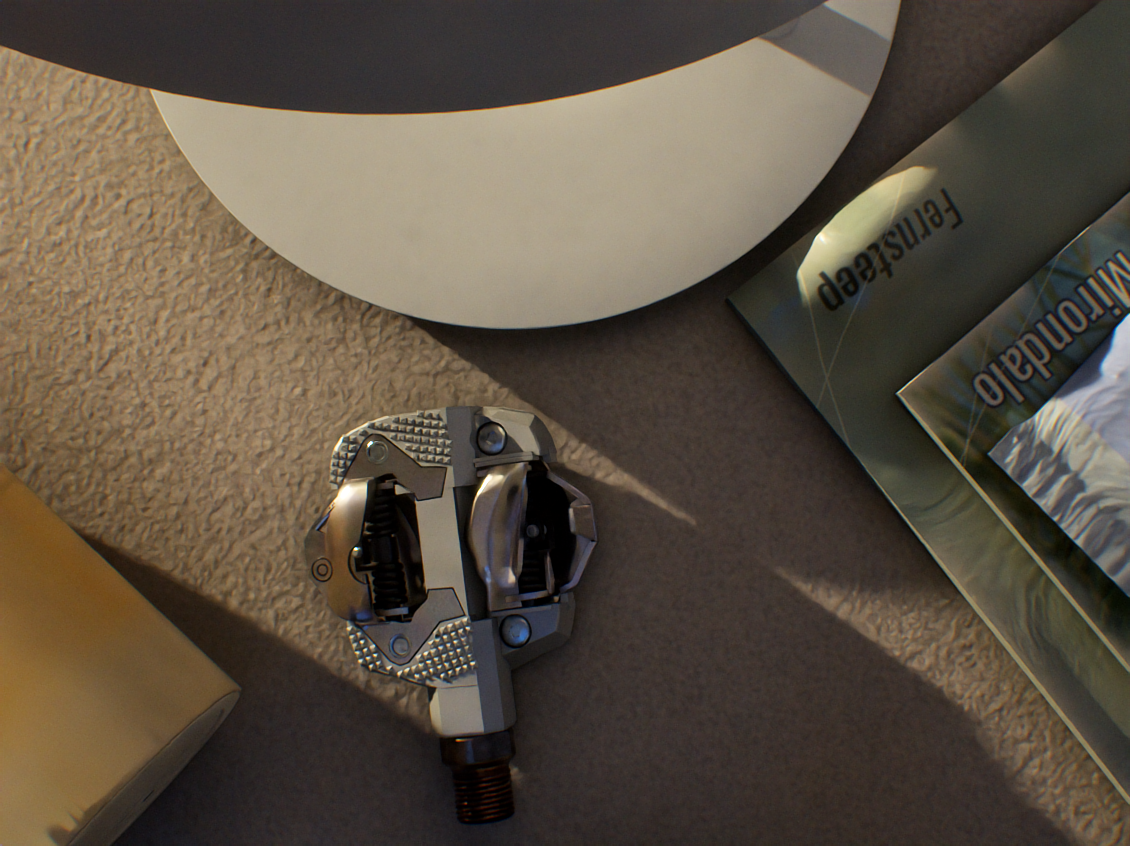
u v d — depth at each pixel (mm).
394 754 397
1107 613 385
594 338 400
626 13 147
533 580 384
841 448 398
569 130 386
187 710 339
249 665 399
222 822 397
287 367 401
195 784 398
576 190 386
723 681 397
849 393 393
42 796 320
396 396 401
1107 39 394
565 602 384
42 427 402
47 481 401
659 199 385
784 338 390
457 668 378
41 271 403
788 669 396
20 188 404
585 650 397
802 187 385
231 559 400
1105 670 390
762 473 398
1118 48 394
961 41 402
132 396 402
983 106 392
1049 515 381
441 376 401
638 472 399
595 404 400
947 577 397
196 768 398
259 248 403
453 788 397
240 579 400
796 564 397
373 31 141
